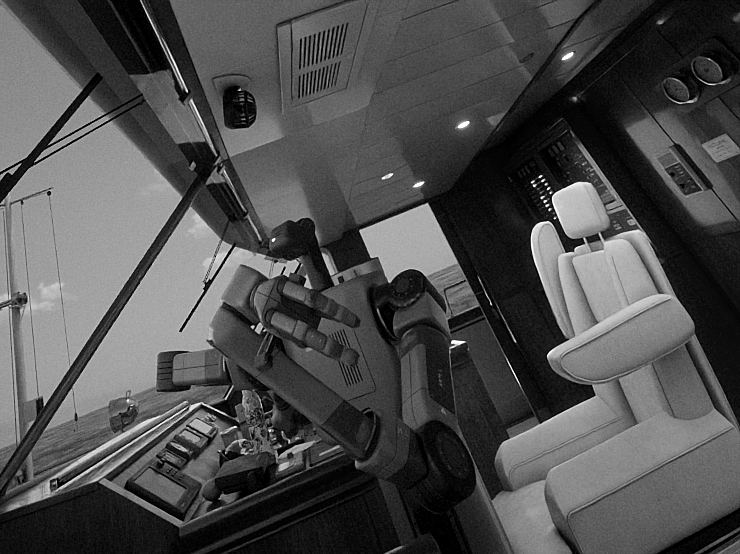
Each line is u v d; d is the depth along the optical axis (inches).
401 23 64.13
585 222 72.88
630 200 124.97
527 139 170.53
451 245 172.81
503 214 173.84
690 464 52.95
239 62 53.69
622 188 126.58
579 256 75.44
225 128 70.32
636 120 120.86
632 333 57.85
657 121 114.85
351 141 97.58
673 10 101.64
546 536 53.99
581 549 50.37
